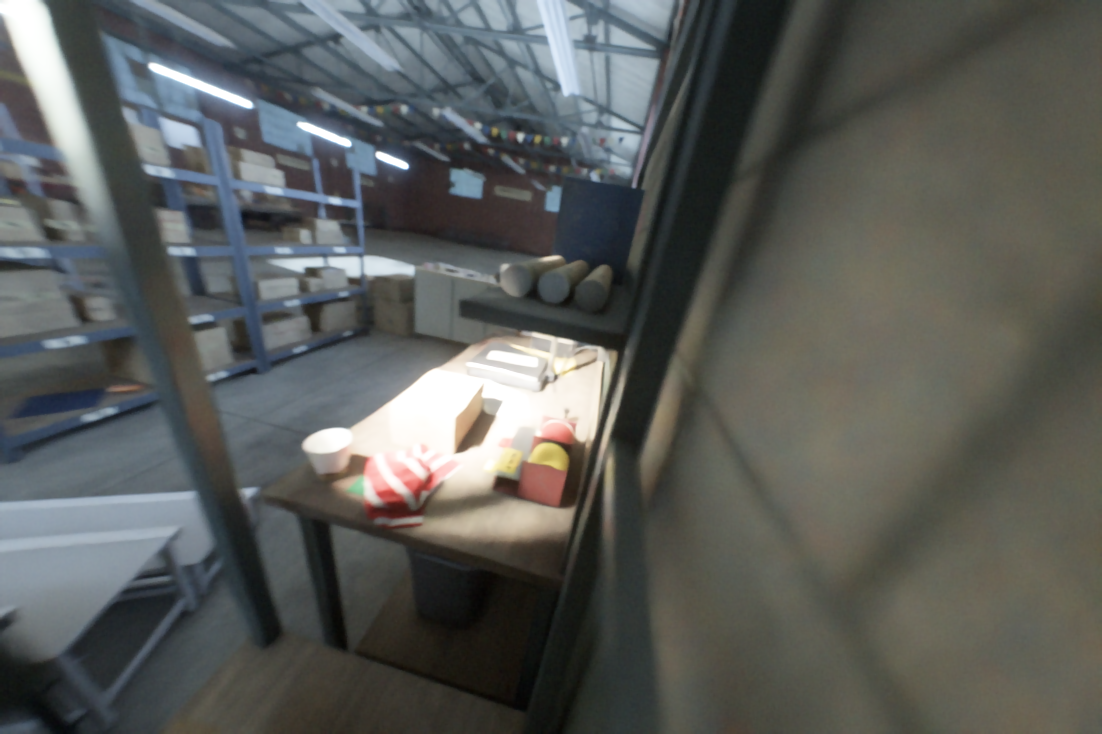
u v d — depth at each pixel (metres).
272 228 10.482
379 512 0.709
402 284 3.752
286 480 0.759
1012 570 0.074
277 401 2.341
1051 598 0.068
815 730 0.112
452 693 0.677
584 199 0.965
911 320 0.111
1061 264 0.078
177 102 10.346
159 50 9.628
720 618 0.183
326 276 3.202
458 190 21.557
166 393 0.441
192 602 1.135
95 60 0.316
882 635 0.098
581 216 0.984
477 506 0.785
